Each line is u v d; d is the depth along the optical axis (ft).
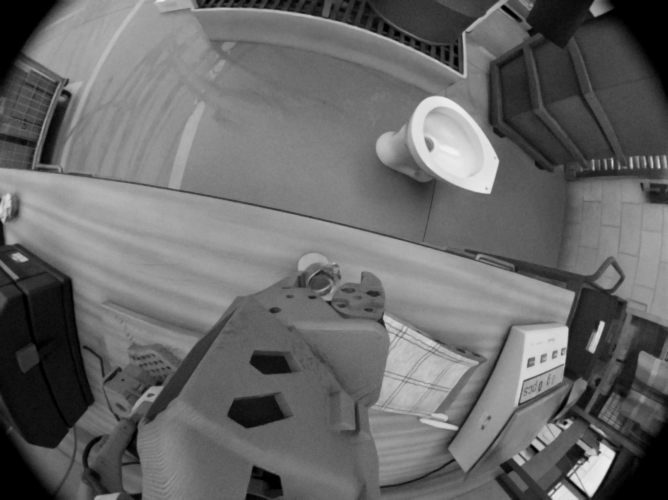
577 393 1.431
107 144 2.712
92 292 0.621
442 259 0.863
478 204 4.209
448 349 0.816
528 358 0.863
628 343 1.309
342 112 3.493
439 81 3.141
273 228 0.736
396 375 0.831
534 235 4.724
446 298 0.895
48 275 0.467
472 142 2.782
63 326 0.510
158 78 2.722
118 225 0.621
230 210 0.703
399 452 1.034
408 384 0.853
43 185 0.473
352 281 0.808
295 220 0.745
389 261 0.822
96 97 2.388
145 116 2.825
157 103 2.834
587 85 1.357
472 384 1.036
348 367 0.236
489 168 2.704
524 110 2.990
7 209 0.330
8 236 0.400
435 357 0.832
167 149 3.047
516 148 4.259
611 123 1.541
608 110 1.386
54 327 0.449
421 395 0.881
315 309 0.249
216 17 2.103
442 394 0.910
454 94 3.783
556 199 4.816
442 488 1.082
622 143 1.644
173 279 0.695
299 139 3.450
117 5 1.696
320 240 0.768
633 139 1.312
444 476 1.215
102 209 0.594
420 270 0.851
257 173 3.418
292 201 3.581
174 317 0.711
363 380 0.243
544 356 0.893
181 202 0.666
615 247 3.029
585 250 4.109
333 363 0.234
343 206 3.732
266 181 3.462
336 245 0.780
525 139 3.832
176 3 2.138
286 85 3.253
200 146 3.166
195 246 0.696
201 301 0.724
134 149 2.891
